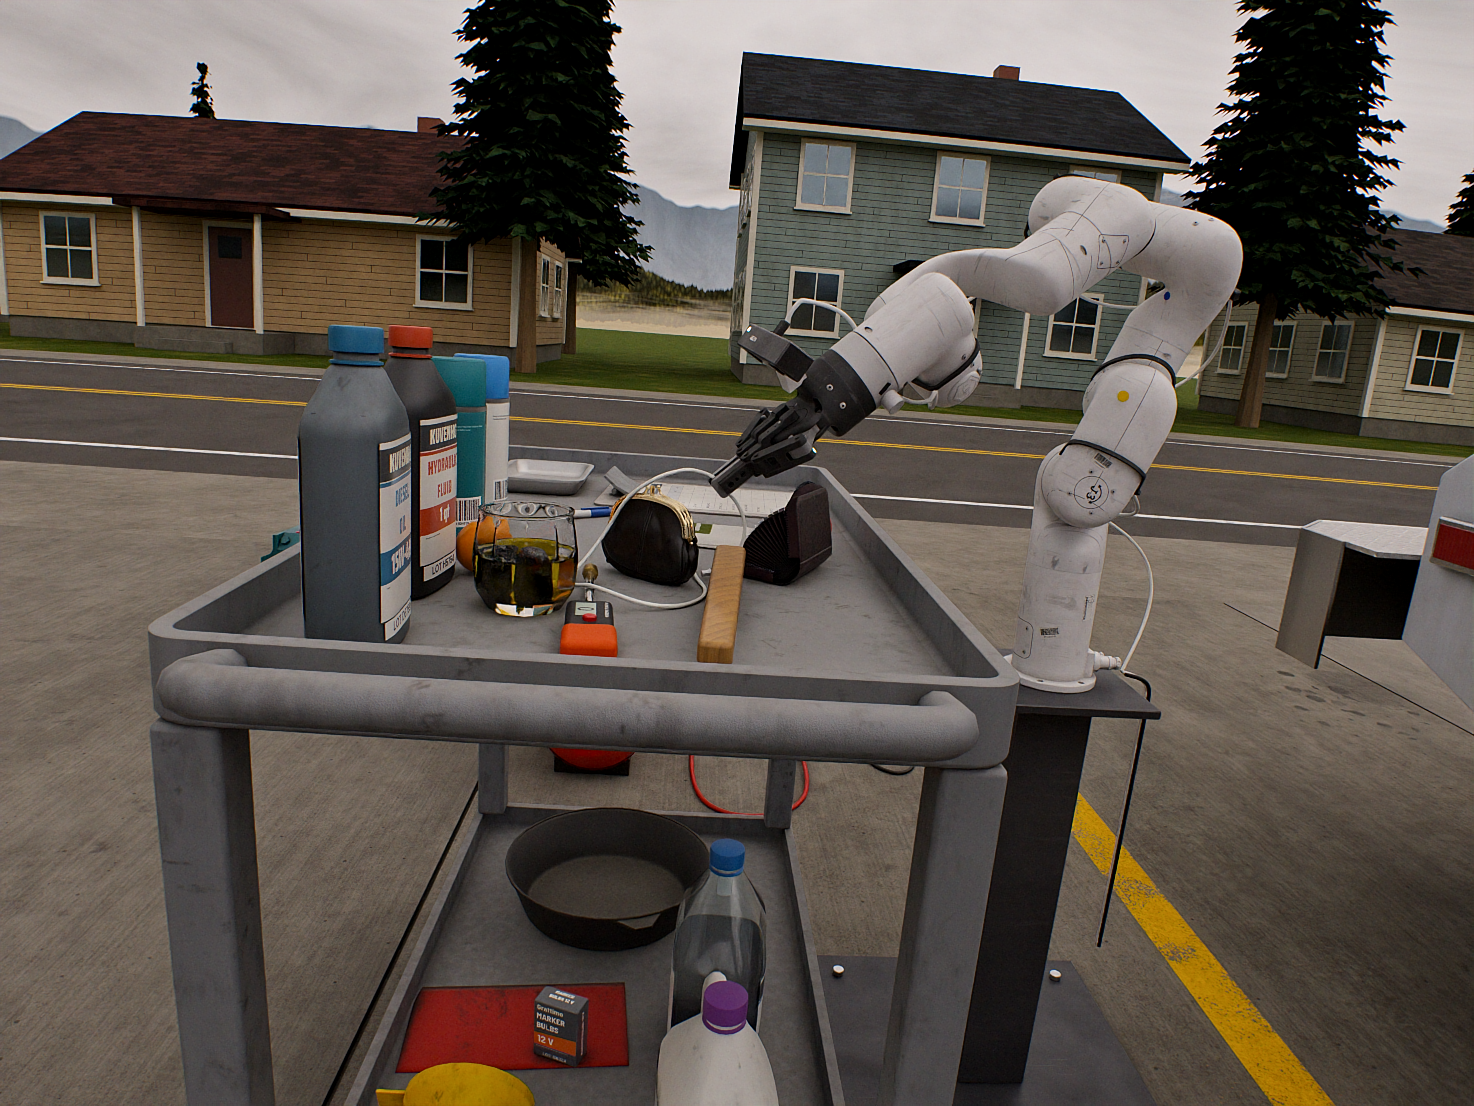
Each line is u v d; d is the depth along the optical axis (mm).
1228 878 1963
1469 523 1514
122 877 1662
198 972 613
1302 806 2322
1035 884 1264
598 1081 1112
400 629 679
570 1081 1108
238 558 3808
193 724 570
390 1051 1121
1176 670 3326
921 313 882
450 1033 1164
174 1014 1351
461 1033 1166
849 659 737
